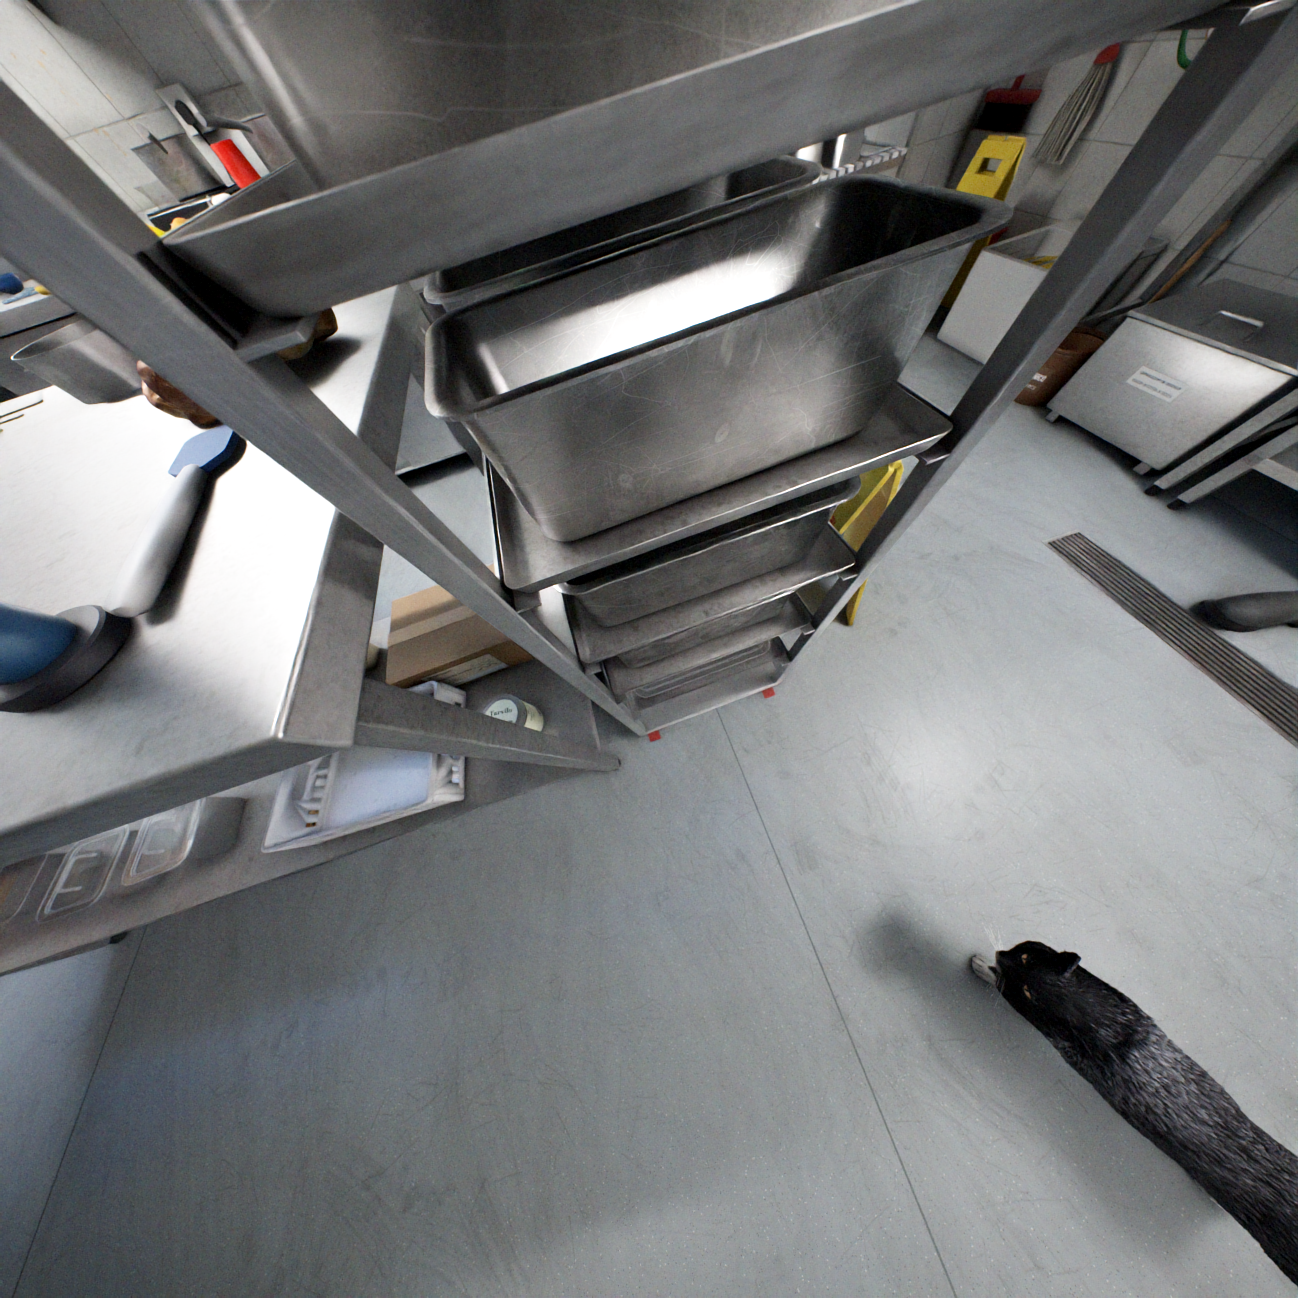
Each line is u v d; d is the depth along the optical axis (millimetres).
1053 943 686
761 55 88
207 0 79
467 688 918
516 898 862
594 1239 602
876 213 223
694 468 241
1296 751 768
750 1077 663
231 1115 751
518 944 817
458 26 89
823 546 439
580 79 101
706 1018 710
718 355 179
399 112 96
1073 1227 539
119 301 85
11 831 151
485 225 99
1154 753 805
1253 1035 598
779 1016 695
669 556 314
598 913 822
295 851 782
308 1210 668
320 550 210
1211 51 124
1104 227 159
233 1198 691
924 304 194
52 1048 861
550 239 319
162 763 153
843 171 1369
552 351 254
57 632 182
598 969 773
